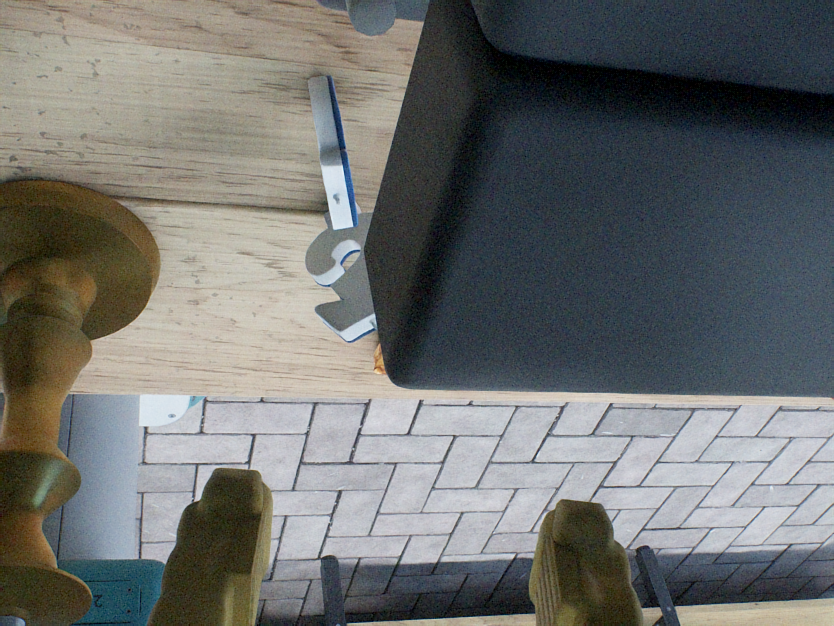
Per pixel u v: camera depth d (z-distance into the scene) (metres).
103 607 0.638
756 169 0.143
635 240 0.151
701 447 2.196
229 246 0.413
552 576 0.241
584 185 0.140
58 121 0.352
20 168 0.365
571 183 0.139
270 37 0.340
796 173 0.145
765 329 0.175
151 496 1.984
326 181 0.307
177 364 0.466
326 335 0.468
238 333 0.457
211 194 0.390
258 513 0.247
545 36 0.125
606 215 0.145
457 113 0.136
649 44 0.129
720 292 0.164
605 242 0.150
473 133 0.132
